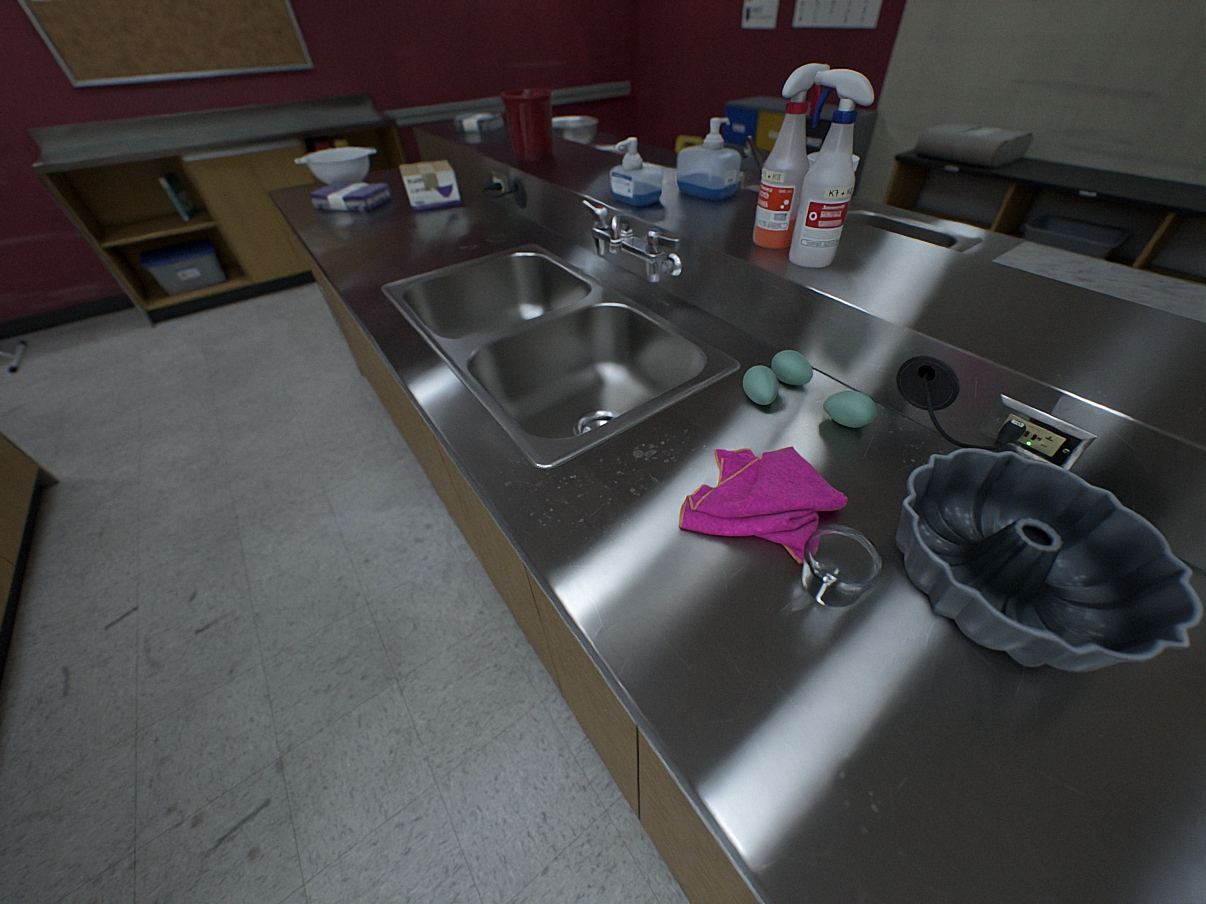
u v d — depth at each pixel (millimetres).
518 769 1216
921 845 402
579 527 655
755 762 449
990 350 691
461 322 1380
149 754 1261
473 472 737
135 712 1338
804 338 909
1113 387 621
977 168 2414
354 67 3252
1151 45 2085
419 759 1238
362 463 2051
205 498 1924
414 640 1471
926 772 440
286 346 2785
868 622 546
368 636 1484
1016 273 876
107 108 2707
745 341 999
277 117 3132
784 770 444
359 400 2383
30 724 1321
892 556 610
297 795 1187
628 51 4318
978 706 479
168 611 1562
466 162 1815
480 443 786
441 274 1286
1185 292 1105
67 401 2435
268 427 2244
